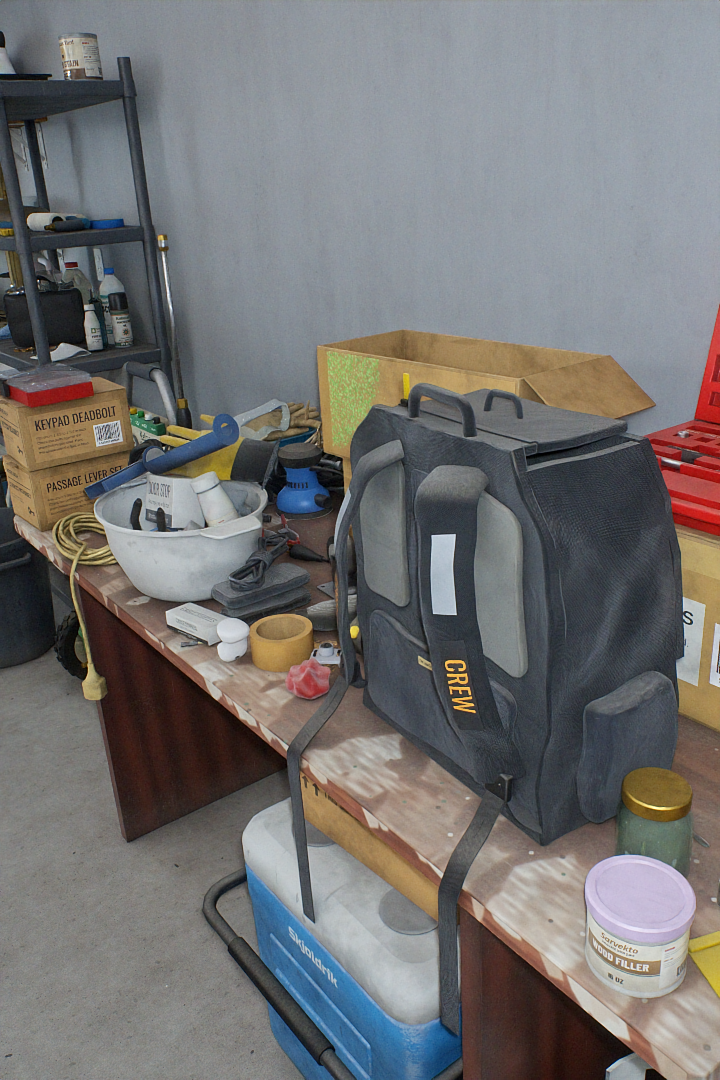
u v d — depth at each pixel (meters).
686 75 1.385
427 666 1.056
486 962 1.009
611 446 0.971
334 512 1.978
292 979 1.393
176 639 1.472
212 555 1.513
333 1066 1.172
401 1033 1.153
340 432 1.539
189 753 2.169
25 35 3.398
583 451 1.019
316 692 1.275
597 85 1.513
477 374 1.262
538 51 1.589
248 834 1.411
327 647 1.362
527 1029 1.103
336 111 2.071
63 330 3.059
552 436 0.915
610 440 0.967
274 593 1.499
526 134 1.658
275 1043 1.618
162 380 2.365
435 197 1.890
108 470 2.026
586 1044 1.207
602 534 0.900
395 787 1.088
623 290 1.580
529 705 0.932
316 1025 1.364
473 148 1.770
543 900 0.909
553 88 1.584
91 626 1.925
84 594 1.895
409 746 1.164
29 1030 1.673
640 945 0.777
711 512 1.052
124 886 2.002
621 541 0.910
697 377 1.510
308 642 1.365
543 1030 1.127
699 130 1.392
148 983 1.755
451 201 1.856
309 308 2.372
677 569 0.974
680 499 1.094
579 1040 1.192
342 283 2.228
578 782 0.971
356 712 1.244
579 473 0.889
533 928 0.877
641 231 1.521
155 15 2.601
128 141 2.702
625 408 1.246
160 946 1.839
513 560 0.883
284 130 2.251
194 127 2.594
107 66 2.927
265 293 2.527
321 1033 1.217
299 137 2.209
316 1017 1.361
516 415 0.998
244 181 2.459
